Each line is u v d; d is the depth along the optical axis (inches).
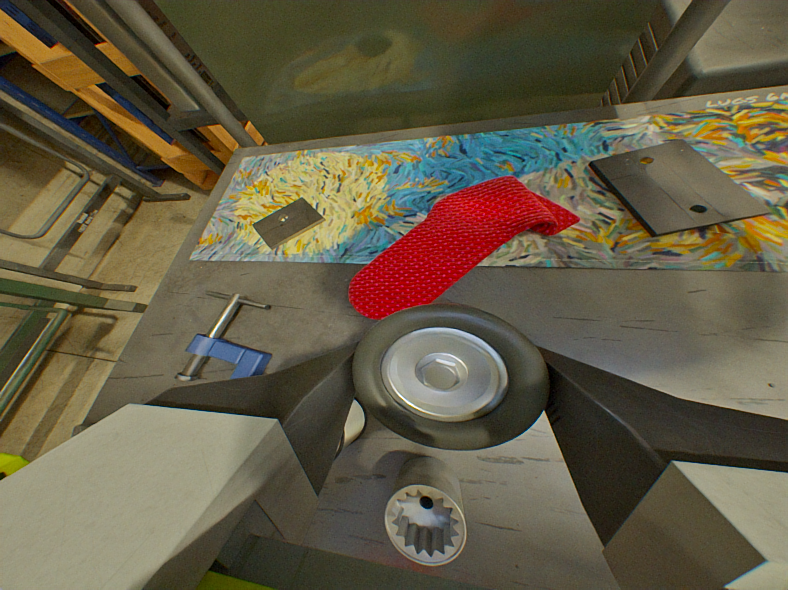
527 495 6.54
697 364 6.85
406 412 3.20
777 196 8.05
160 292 12.33
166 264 62.65
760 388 6.40
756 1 13.55
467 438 2.87
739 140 9.05
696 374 6.78
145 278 62.27
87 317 61.20
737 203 7.95
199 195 71.10
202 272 12.26
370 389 3.20
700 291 7.51
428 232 10.02
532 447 6.91
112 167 61.84
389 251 10.11
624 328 7.55
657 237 8.31
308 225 11.54
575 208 9.35
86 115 61.13
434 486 5.59
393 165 12.27
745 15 13.33
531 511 6.41
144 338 11.40
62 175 60.89
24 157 55.36
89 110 55.77
